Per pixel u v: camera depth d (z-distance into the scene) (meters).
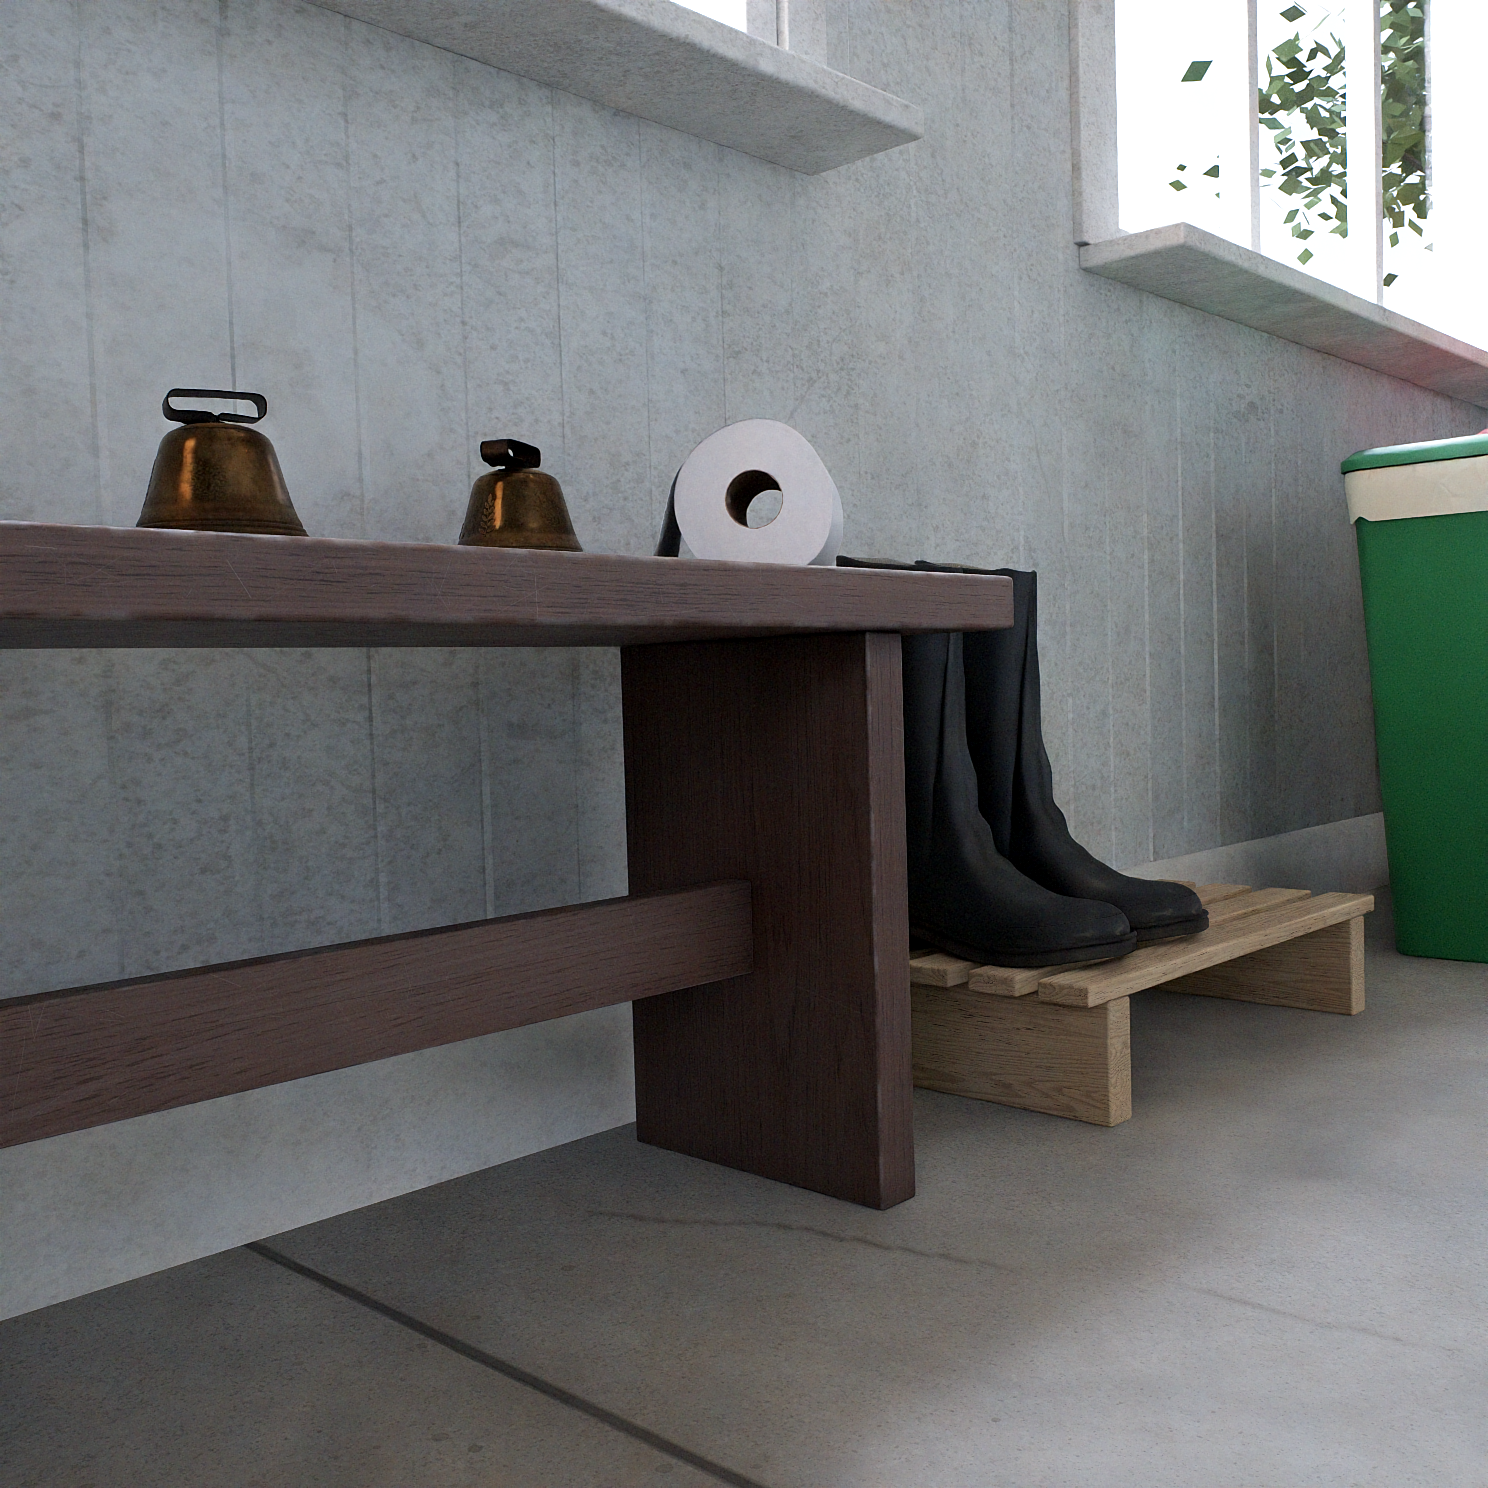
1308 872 2.296
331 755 1.086
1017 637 1.452
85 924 0.958
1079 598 1.835
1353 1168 1.107
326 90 1.079
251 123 1.037
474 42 1.138
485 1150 1.169
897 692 1.052
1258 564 2.198
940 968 1.297
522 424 1.209
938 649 1.361
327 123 1.079
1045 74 1.770
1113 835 1.902
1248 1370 0.793
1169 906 1.358
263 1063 0.830
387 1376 0.817
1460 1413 0.741
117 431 0.970
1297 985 1.627
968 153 1.657
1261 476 2.202
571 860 1.250
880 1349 0.832
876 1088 1.043
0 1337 0.883
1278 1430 0.730
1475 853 1.832
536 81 1.217
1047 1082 1.262
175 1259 0.986
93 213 0.959
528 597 0.776
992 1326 0.857
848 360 1.508
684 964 1.066
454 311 1.161
